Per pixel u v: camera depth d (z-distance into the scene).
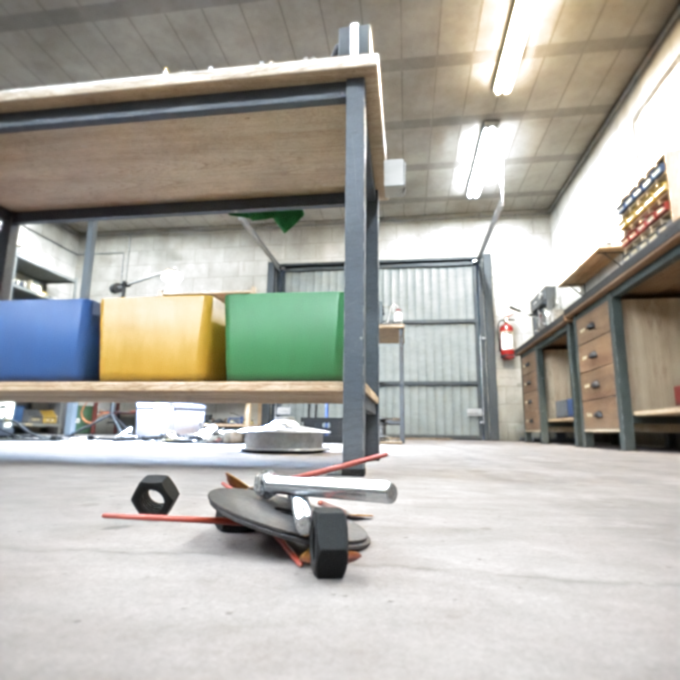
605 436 4.142
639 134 3.475
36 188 1.529
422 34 3.200
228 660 0.173
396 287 5.814
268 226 6.150
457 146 4.447
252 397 1.171
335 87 1.041
